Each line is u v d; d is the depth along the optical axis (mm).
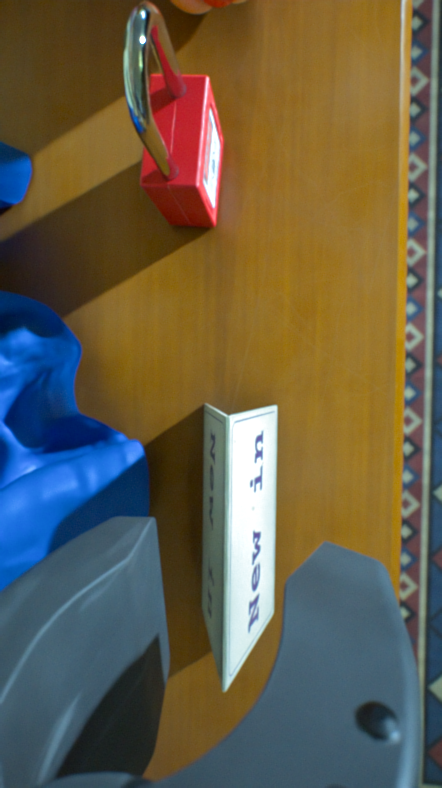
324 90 196
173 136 159
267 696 76
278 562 205
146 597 131
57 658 96
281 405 202
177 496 210
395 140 193
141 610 126
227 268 204
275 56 198
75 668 102
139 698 128
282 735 70
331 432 200
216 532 169
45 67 212
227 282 204
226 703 209
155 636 141
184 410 208
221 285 204
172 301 207
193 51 203
